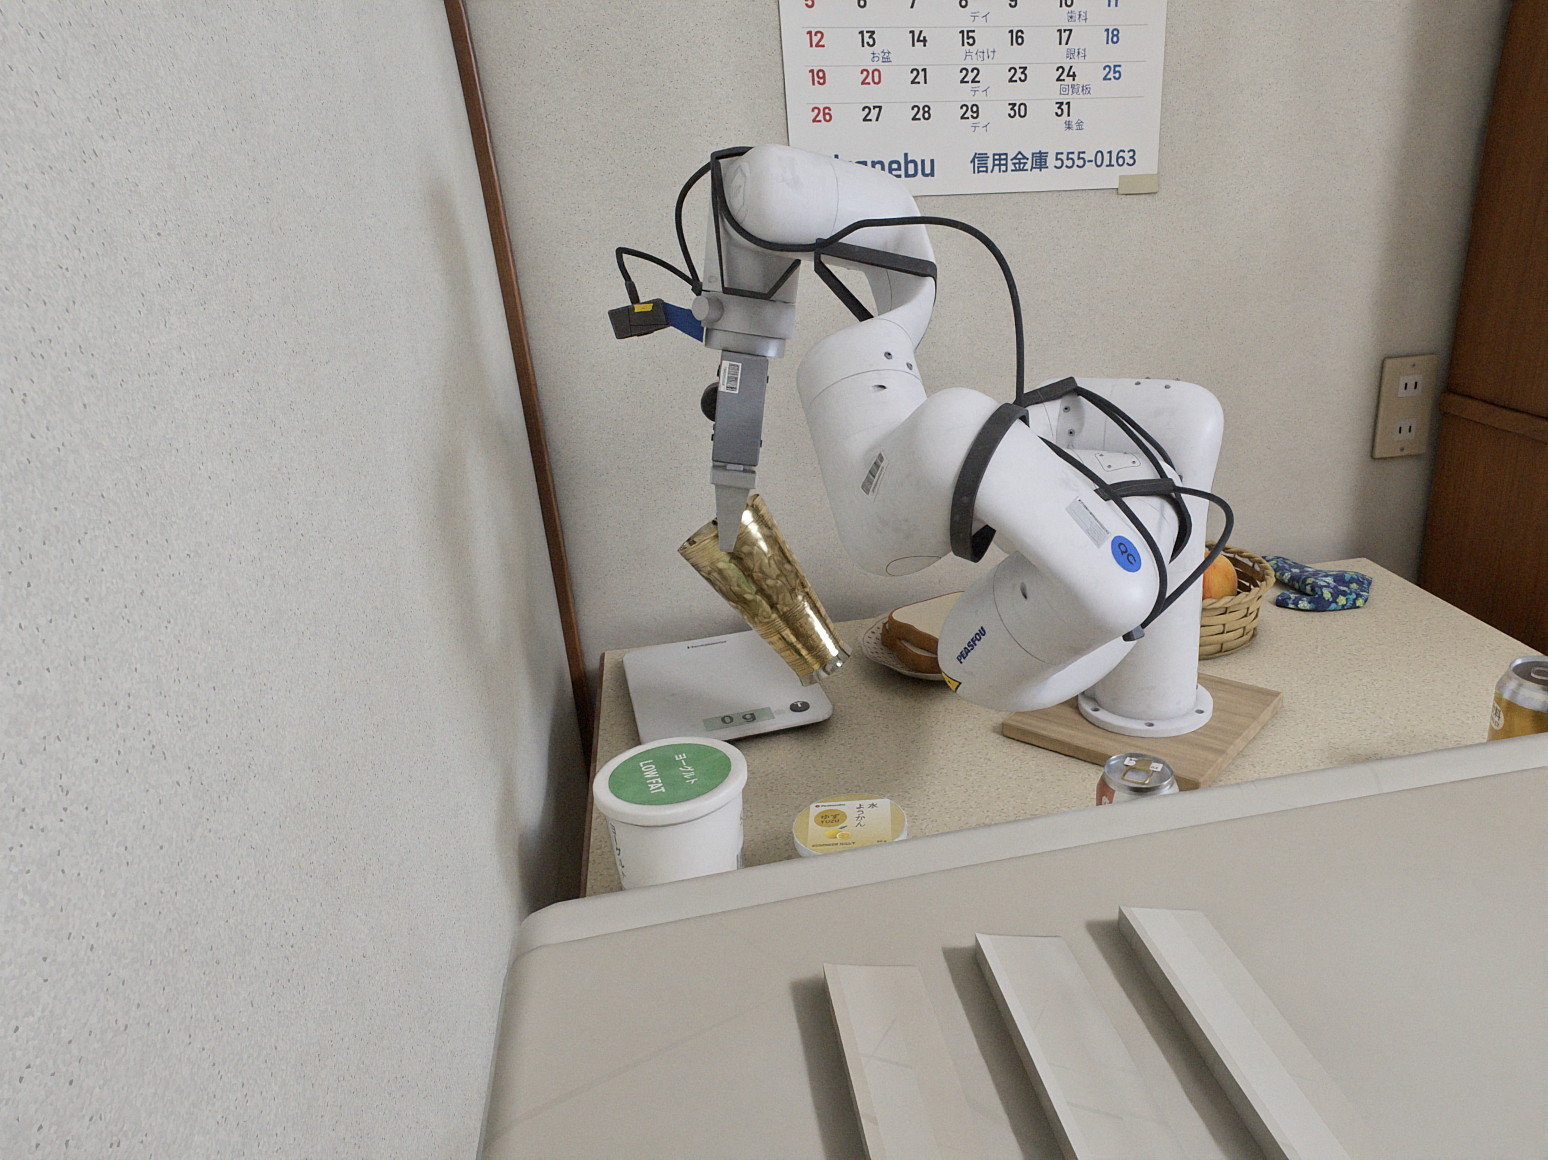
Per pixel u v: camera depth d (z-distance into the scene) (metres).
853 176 0.830
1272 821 0.134
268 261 0.480
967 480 0.666
